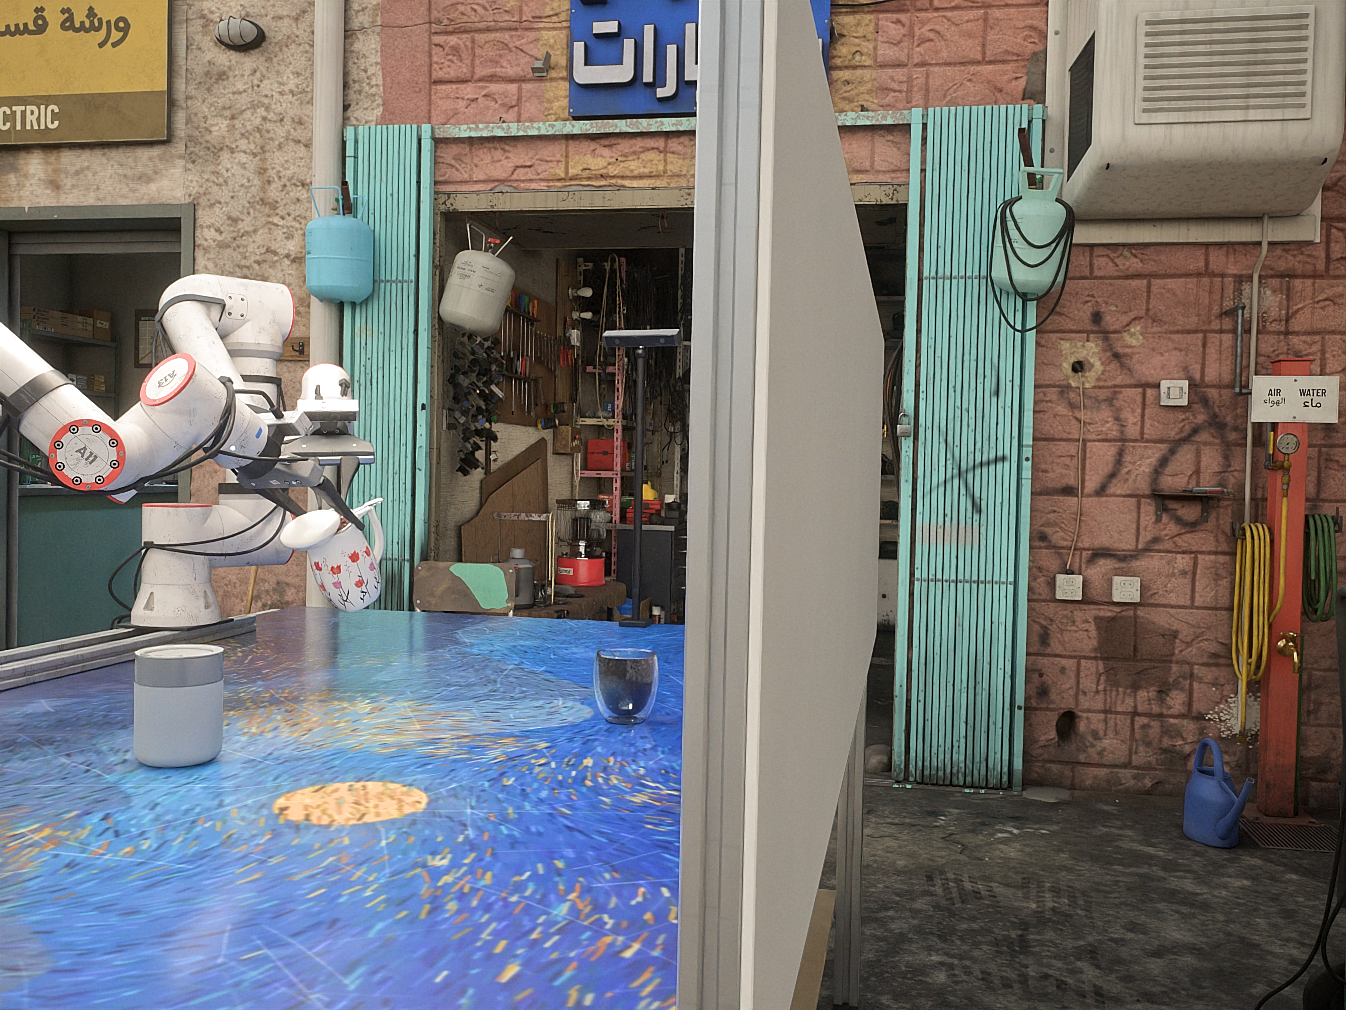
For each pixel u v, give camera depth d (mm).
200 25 4655
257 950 787
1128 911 2967
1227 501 4000
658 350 7905
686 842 539
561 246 5126
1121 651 4066
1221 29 3480
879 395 2159
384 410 4446
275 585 4643
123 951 781
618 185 4361
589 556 6143
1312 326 3934
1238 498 3984
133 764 1255
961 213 4048
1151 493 4040
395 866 956
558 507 6139
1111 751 4079
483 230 5444
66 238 5063
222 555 2052
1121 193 3764
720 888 536
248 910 856
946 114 4050
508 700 1642
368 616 2503
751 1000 535
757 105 525
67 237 5063
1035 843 3504
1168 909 2992
